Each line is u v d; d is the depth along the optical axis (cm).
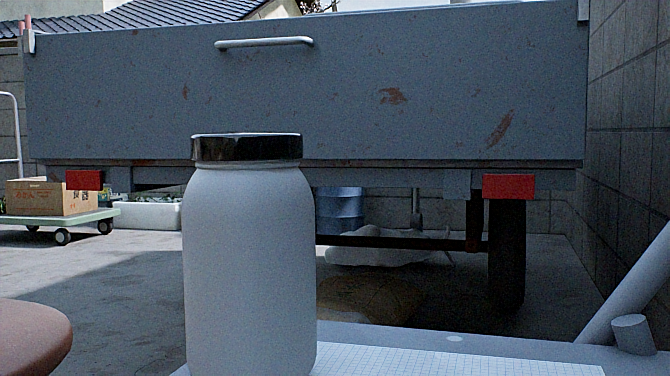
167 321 187.7
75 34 122.7
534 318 186.8
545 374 35.0
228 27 113.2
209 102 115.9
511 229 173.7
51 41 124.5
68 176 128.8
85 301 211.3
